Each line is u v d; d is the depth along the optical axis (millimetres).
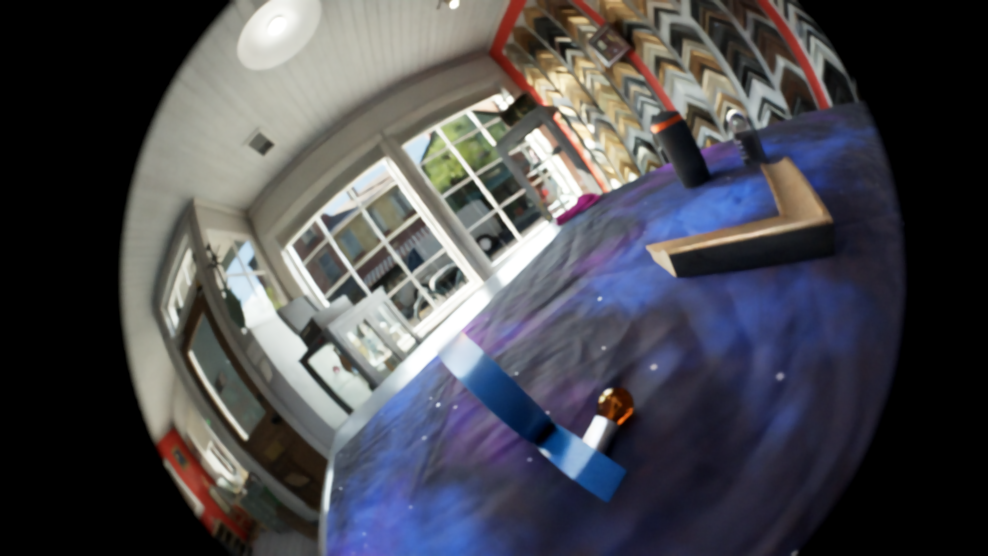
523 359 260
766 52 319
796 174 105
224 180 823
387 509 144
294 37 278
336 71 1048
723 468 59
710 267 162
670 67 927
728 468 56
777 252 106
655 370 139
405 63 1519
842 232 55
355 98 1508
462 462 169
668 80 1030
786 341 74
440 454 193
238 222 1181
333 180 1714
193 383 542
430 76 1868
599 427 115
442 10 1087
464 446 187
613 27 917
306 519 885
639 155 1703
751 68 488
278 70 600
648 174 583
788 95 387
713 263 158
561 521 86
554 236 665
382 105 1759
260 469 774
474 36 1655
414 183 1931
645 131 1502
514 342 306
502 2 1265
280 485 847
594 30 1074
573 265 397
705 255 161
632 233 346
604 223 476
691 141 279
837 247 59
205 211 713
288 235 1599
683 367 125
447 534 104
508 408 115
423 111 1840
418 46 1394
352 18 679
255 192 1303
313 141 1546
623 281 258
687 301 166
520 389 120
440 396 299
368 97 1628
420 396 335
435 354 462
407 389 391
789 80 313
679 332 149
